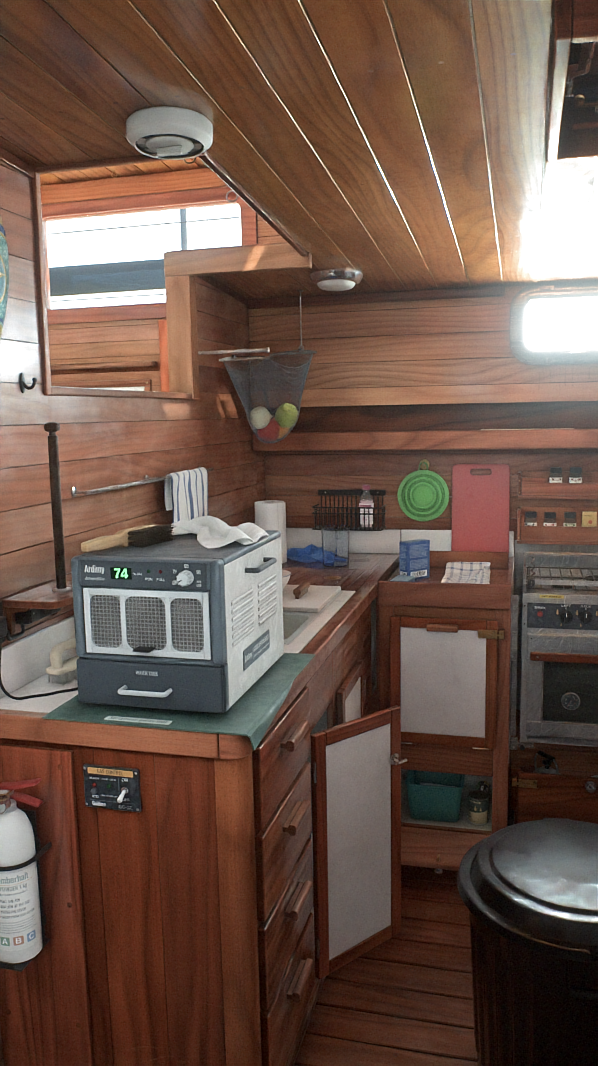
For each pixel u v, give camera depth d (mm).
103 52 1308
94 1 1163
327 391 3212
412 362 3115
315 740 2028
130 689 1594
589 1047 1632
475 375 3064
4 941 1573
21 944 1578
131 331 3536
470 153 1736
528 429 3050
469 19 1214
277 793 1720
